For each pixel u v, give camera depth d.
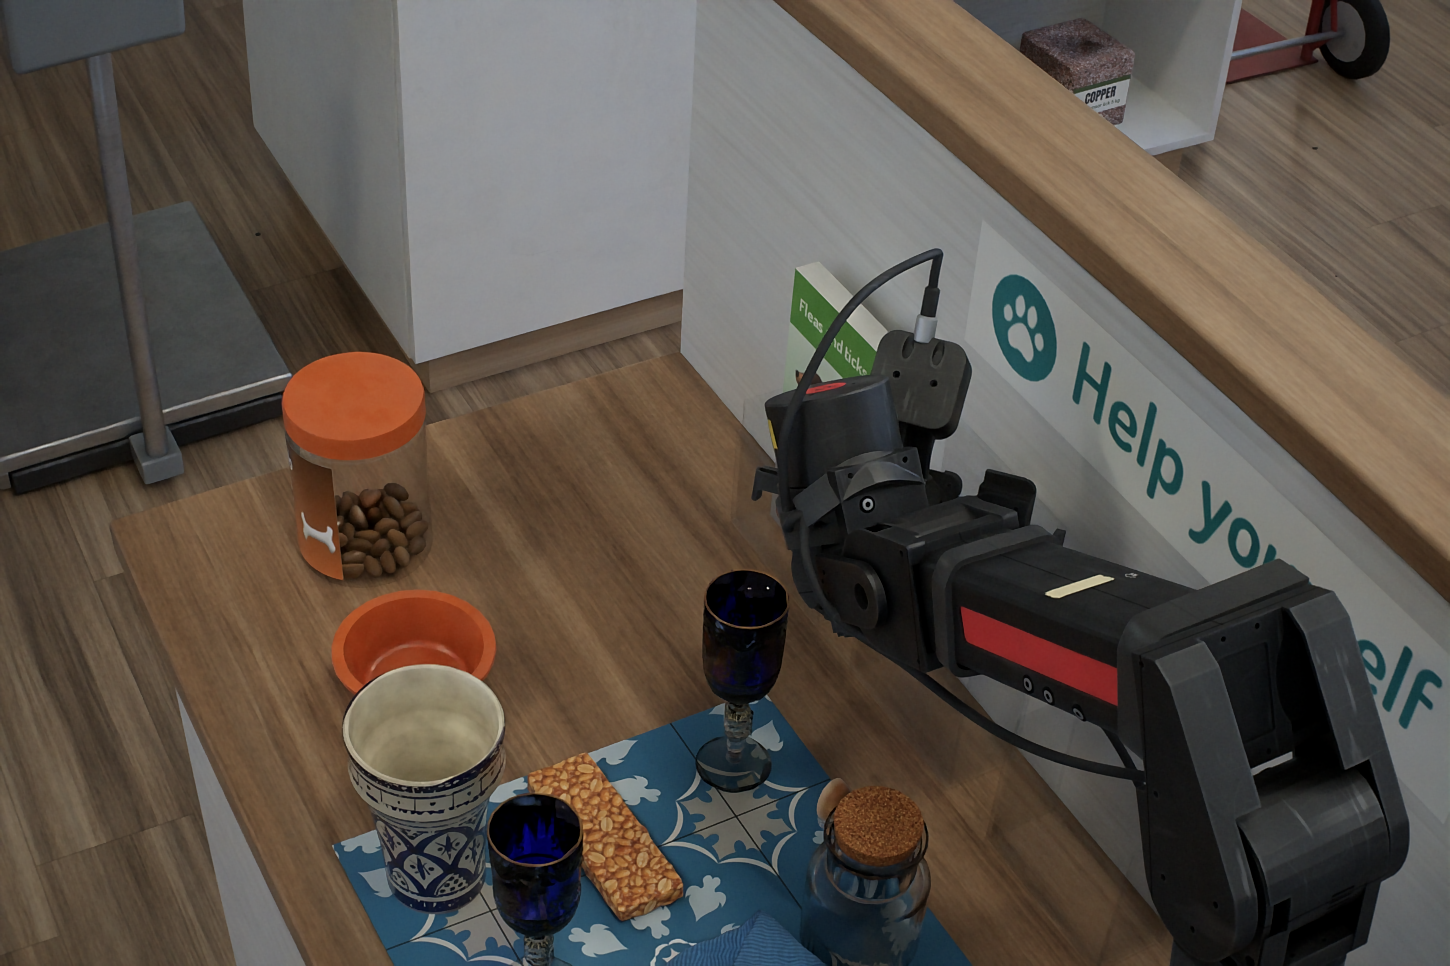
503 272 2.800
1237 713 0.713
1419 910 0.937
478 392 2.943
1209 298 0.976
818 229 1.299
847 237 1.268
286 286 3.125
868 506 0.944
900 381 1.018
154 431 2.678
